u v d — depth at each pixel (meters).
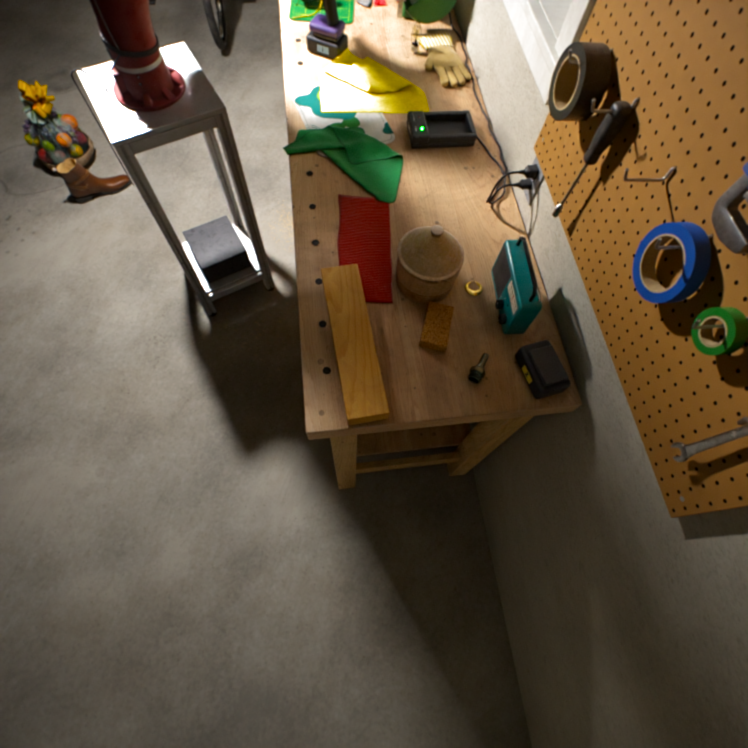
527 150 1.086
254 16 2.925
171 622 1.510
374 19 1.451
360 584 1.593
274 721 1.417
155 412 1.804
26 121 2.089
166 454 1.738
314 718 1.427
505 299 0.971
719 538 0.630
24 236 2.114
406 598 1.584
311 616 1.543
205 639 1.496
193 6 2.930
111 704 1.409
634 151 0.695
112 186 2.217
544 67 0.950
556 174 0.926
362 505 1.705
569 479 1.032
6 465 1.685
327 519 1.676
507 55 1.146
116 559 1.578
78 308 1.975
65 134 2.139
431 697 1.468
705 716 0.688
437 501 1.728
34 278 2.024
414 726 1.434
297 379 1.900
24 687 1.413
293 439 1.793
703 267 0.569
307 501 1.699
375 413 0.862
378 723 1.431
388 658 1.506
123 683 1.433
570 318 0.963
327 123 1.235
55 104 2.485
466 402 0.924
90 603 1.518
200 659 1.472
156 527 1.629
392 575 1.611
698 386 0.615
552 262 1.017
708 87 0.558
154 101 1.232
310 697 1.448
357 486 1.733
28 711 1.389
